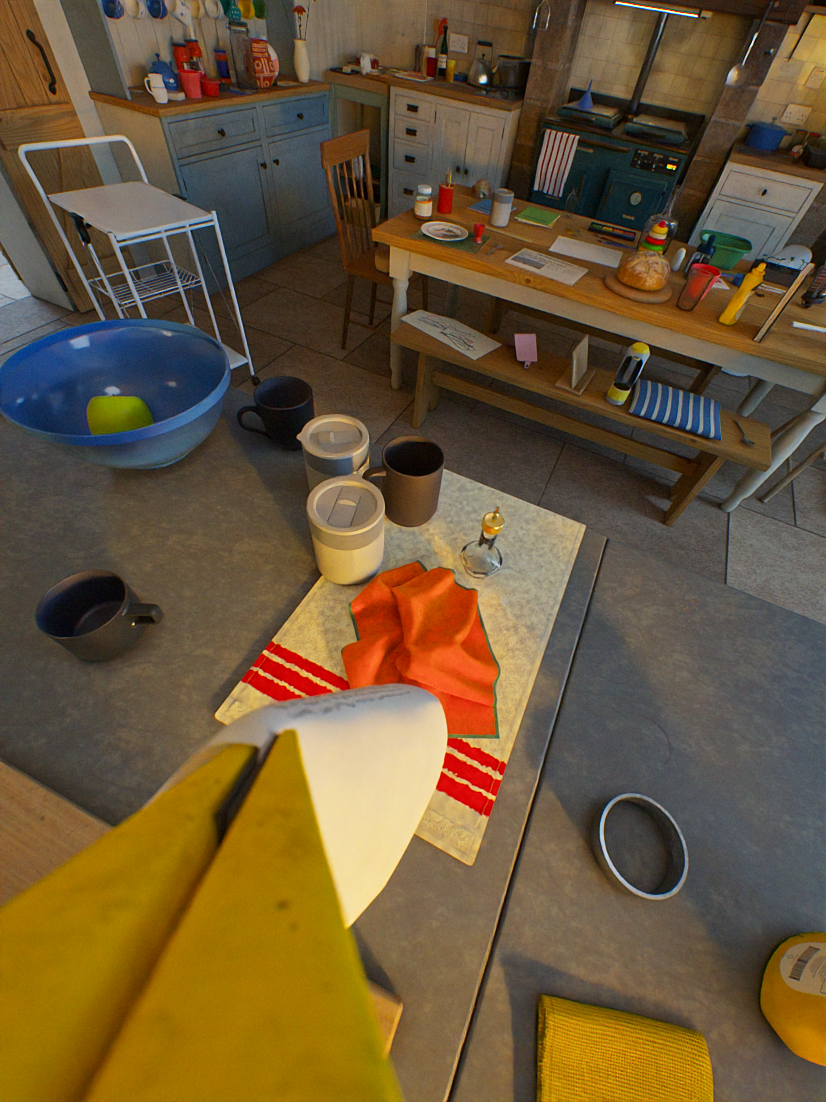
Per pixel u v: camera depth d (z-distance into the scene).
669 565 0.666
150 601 0.547
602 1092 0.335
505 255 1.798
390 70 3.533
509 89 3.220
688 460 1.880
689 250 2.062
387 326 2.854
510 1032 0.354
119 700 0.475
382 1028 0.334
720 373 2.915
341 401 2.330
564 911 0.404
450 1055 0.343
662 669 0.560
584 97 3.029
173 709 0.475
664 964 0.388
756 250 3.100
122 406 0.577
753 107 3.017
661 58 3.039
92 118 2.311
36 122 2.053
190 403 0.738
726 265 1.932
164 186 2.454
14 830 0.384
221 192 2.650
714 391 2.768
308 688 0.498
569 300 1.767
